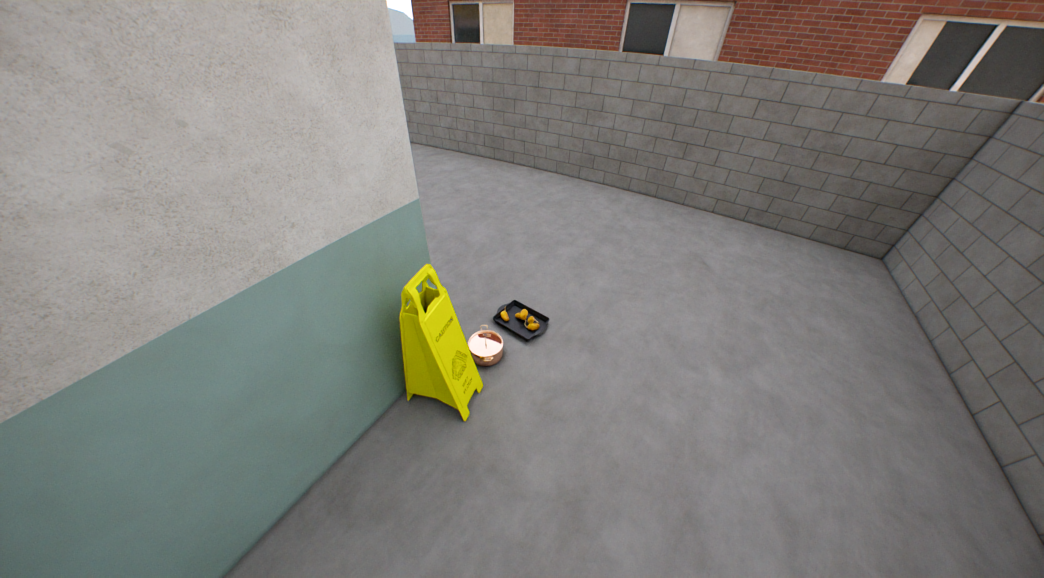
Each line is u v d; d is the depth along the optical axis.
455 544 1.402
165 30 0.634
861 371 2.213
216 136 0.784
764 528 1.464
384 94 1.164
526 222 3.752
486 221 3.743
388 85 1.164
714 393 2.059
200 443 1.009
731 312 2.675
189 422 0.958
